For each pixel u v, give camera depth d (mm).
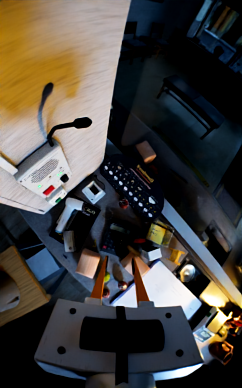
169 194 778
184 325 99
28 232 1469
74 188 689
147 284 669
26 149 243
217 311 649
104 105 317
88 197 685
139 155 689
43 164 281
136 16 1469
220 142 2332
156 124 2072
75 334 83
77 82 198
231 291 685
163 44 2128
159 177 788
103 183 717
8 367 846
